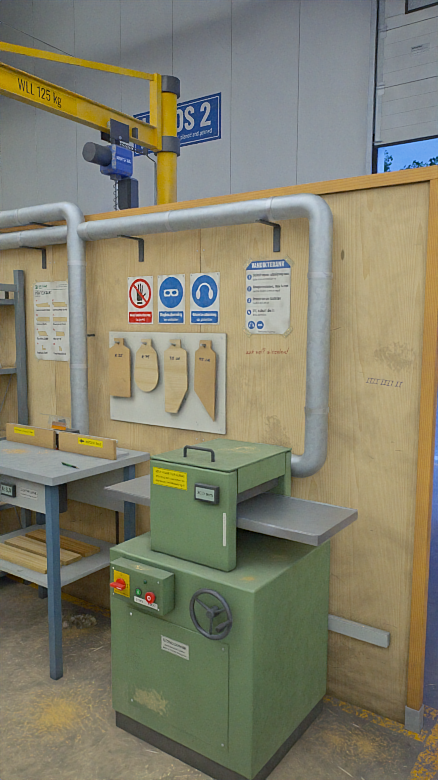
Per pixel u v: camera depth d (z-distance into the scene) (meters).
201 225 2.459
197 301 2.642
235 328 2.543
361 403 2.250
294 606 2.051
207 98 8.100
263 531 1.922
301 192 2.291
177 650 2.014
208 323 2.618
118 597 2.067
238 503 2.140
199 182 8.305
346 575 2.349
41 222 3.025
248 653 1.848
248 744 1.880
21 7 10.065
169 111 4.907
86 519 3.196
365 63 6.841
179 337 2.706
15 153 10.489
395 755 2.105
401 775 2.011
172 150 4.925
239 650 1.867
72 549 2.838
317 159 7.279
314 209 2.146
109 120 4.463
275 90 7.517
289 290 2.377
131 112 8.894
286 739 2.096
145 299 2.815
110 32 8.989
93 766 2.043
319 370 2.199
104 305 2.977
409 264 2.102
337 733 2.216
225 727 1.924
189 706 2.006
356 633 2.311
